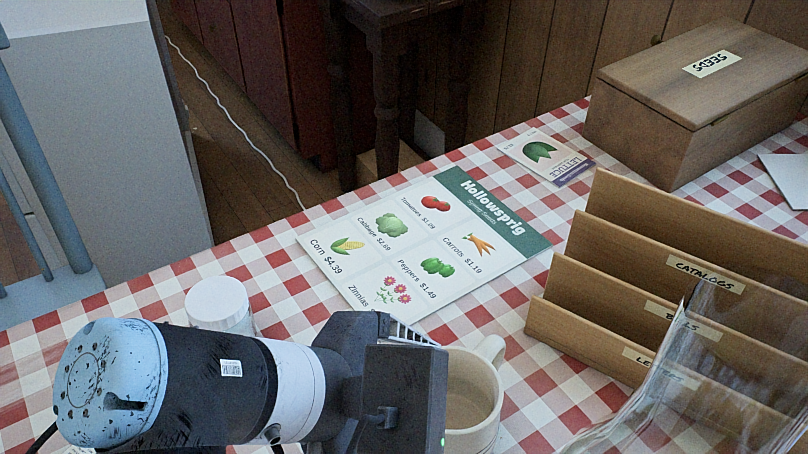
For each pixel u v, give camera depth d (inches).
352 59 74.10
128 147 53.04
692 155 33.22
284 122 78.35
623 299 25.57
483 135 72.99
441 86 76.64
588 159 36.35
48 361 26.58
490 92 68.87
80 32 46.01
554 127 38.73
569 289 26.97
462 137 69.70
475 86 70.78
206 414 12.91
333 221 32.47
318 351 16.77
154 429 12.29
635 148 35.03
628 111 34.44
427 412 14.97
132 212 57.29
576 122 39.12
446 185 34.56
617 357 25.25
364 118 80.43
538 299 26.00
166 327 13.29
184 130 86.40
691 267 24.87
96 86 48.88
